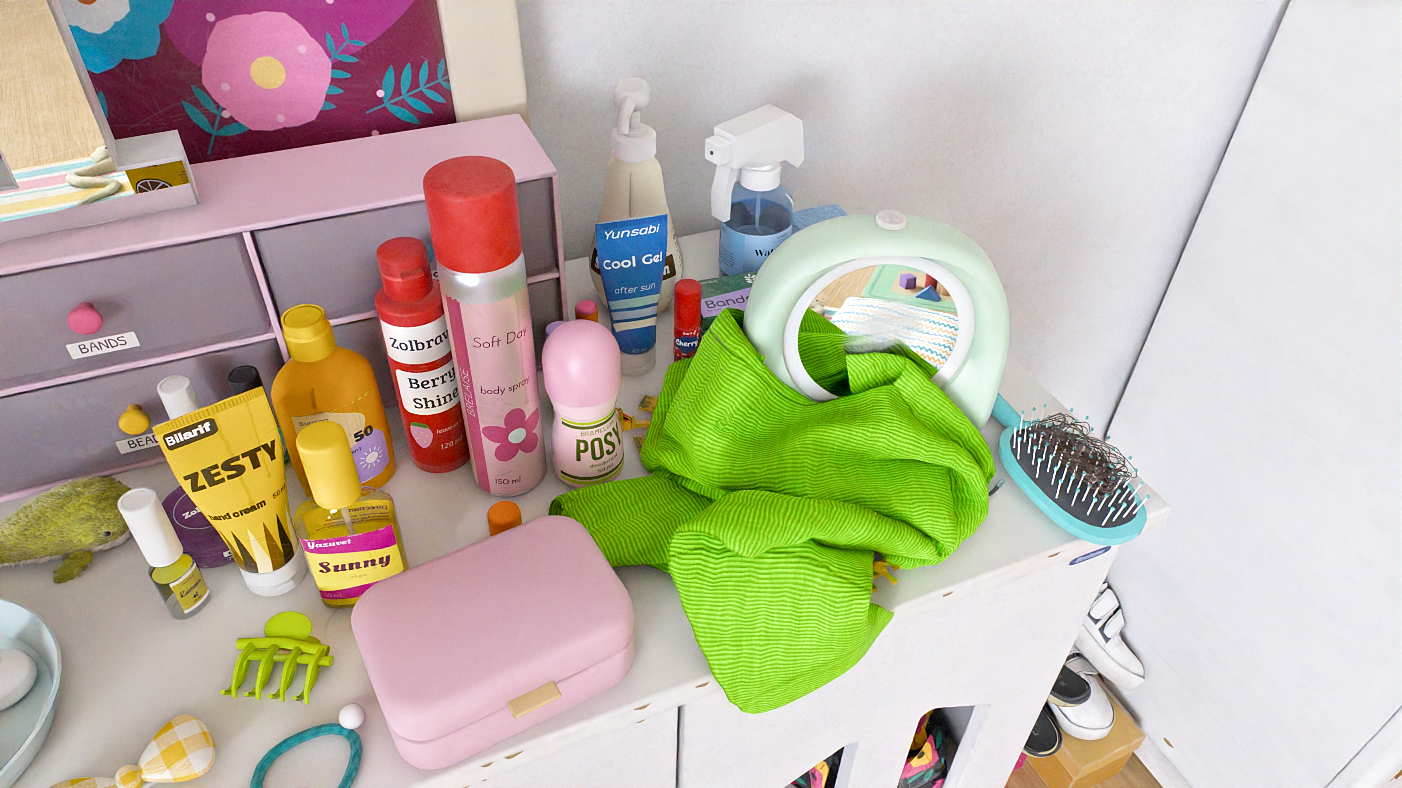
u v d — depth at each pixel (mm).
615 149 662
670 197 824
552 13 686
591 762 534
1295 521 1088
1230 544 1181
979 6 830
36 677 487
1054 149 975
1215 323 1120
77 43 561
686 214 841
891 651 598
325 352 527
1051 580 627
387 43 627
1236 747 1255
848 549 531
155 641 515
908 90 855
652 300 655
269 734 477
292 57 609
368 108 643
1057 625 677
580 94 733
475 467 588
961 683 672
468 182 471
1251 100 1011
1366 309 954
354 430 561
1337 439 1017
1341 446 1015
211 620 526
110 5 557
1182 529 1246
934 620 595
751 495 510
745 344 564
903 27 812
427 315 535
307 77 619
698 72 761
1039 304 1124
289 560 529
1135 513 585
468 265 484
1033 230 1039
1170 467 1238
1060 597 650
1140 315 1222
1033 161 974
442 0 619
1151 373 1228
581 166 771
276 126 627
